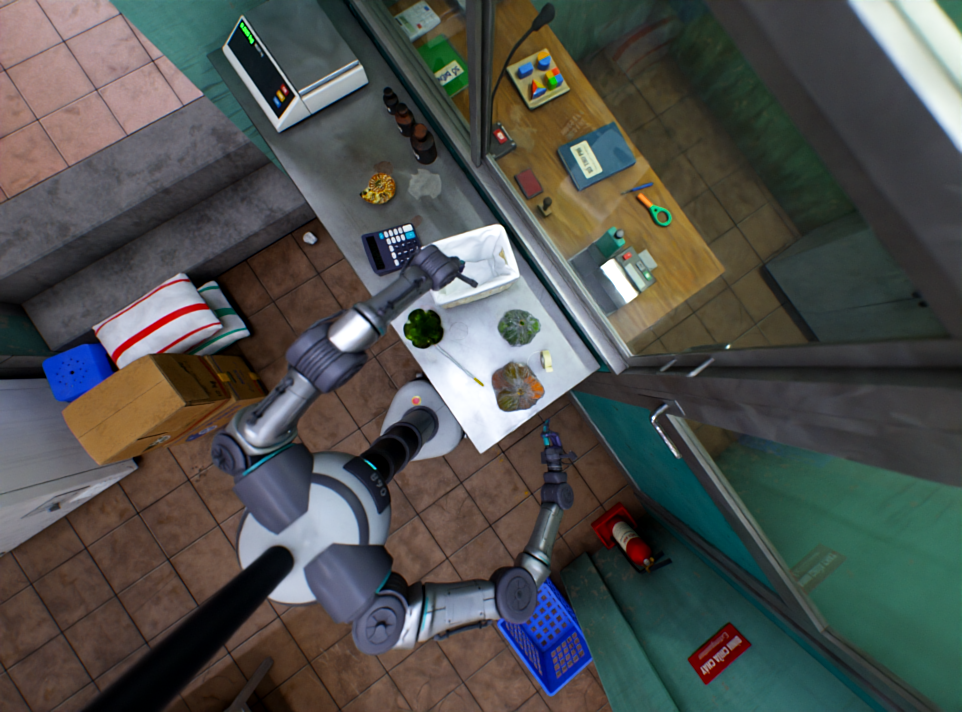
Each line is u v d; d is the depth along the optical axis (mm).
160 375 1182
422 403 1450
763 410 452
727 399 509
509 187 820
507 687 1626
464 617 513
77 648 1508
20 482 1172
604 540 1705
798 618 818
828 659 785
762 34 244
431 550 1652
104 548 1549
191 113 1446
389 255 863
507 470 1711
